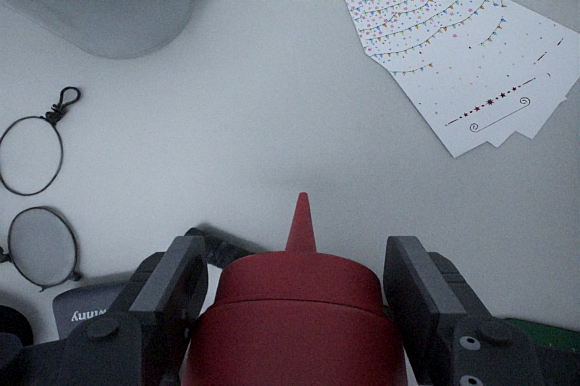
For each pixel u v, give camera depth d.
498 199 0.188
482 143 0.189
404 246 0.100
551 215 0.186
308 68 0.195
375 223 0.192
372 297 0.096
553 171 0.186
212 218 0.197
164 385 0.180
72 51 0.204
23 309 0.204
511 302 0.186
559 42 0.186
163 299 0.080
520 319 0.186
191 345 0.093
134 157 0.201
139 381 0.059
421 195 0.190
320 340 0.079
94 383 0.059
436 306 0.077
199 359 0.085
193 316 0.101
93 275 0.201
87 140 0.203
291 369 0.075
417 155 0.191
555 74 0.186
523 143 0.187
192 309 0.100
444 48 0.189
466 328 0.069
